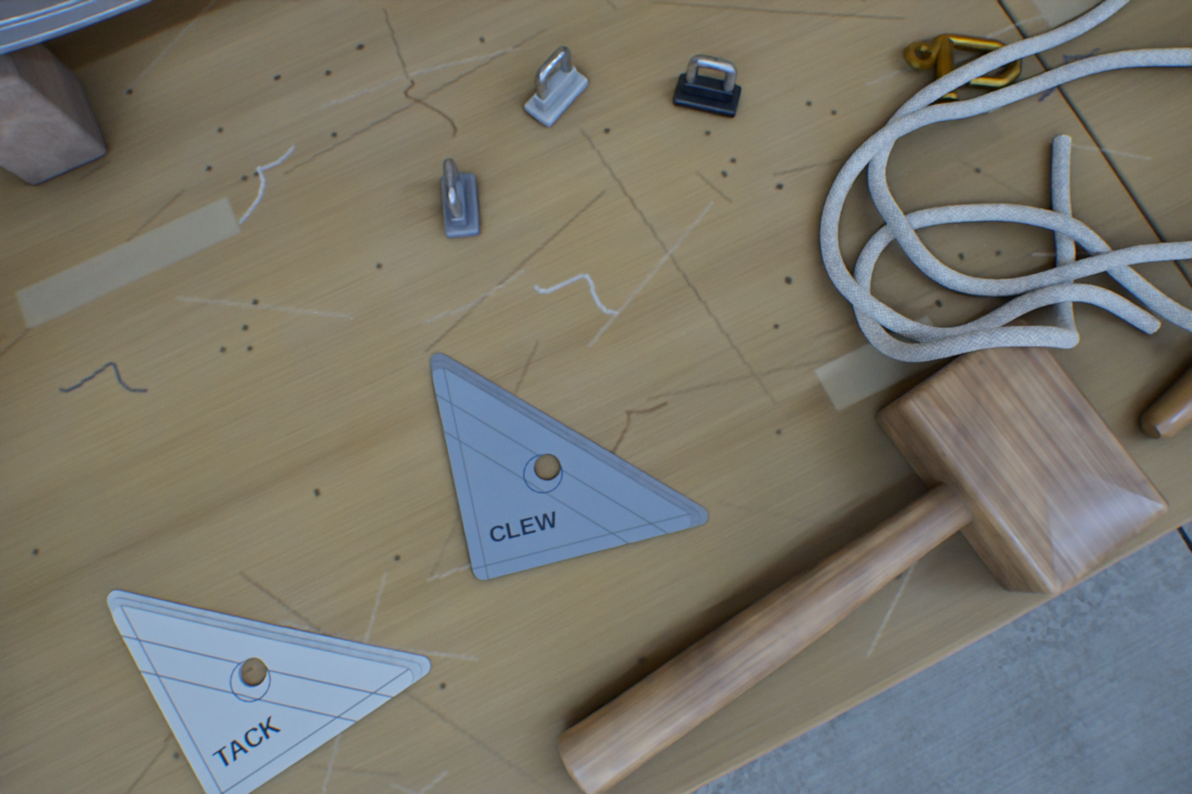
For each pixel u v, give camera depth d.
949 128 0.475
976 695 1.222
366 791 0.398
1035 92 0.474
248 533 0.426
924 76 0.482
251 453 0.435
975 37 0.478
